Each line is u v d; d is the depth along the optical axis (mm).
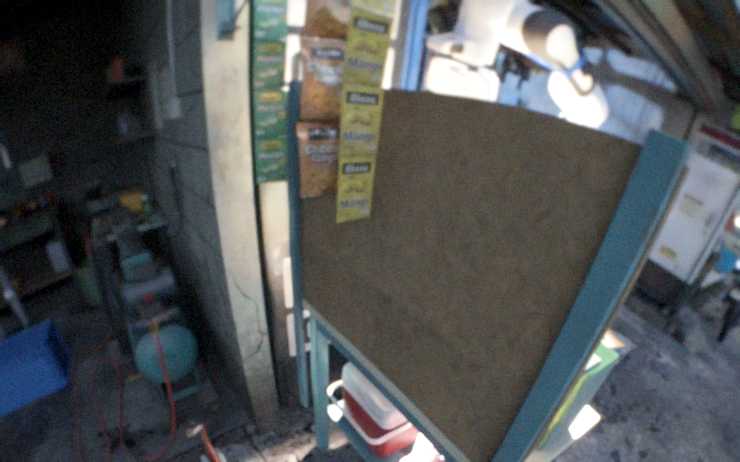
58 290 2525
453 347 642
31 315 2264
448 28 1365
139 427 1678
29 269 2338
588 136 276
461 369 652
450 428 762
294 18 554
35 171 1707
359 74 321
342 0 269
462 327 600
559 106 3076
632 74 2178
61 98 1453
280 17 365
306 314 1473
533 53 378
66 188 2088
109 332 2018
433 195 499
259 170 618
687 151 202
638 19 885
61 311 2302
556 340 441
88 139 1897
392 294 712
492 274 494
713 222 2159
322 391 1415
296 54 651
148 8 627
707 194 2060
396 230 608
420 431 921
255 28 364
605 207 312
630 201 273
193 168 901
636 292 3331
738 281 2810
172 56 622
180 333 1386
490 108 340
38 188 1895
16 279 2041
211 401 1742
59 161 1861
